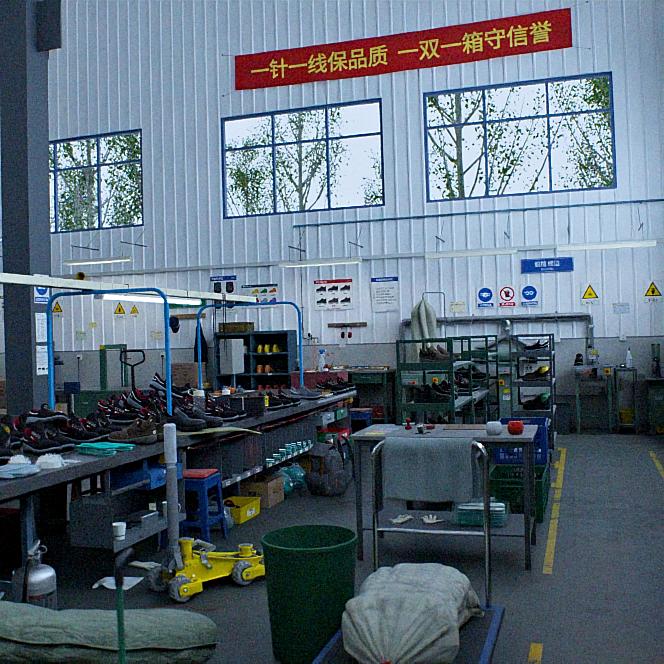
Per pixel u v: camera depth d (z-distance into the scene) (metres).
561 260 10.480
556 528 5.195
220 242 12.039
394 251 11.213
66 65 12.907
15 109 7.904
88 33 12.794
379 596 2.704
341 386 7.973
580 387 10.415
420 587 2.805
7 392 7.945
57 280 4.914
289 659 3.135
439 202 11.003
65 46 12.935
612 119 10.302
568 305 10.476
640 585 3.970
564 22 10.430
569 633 3.377
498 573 4.271
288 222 11.711
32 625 2.447
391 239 11.226
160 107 12.376
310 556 3.083
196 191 12.163
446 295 10.985
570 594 3.882
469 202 10.879
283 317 11.724
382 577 2.934
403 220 11.170
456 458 3.233
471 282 10.876
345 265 11.421
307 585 3.090
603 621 3.499
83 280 5.229
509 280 10.716
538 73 10.577
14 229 7.910
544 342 8.429
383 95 11.251
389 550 4.807
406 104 11.129
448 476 3.250
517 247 10.623
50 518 5.171
